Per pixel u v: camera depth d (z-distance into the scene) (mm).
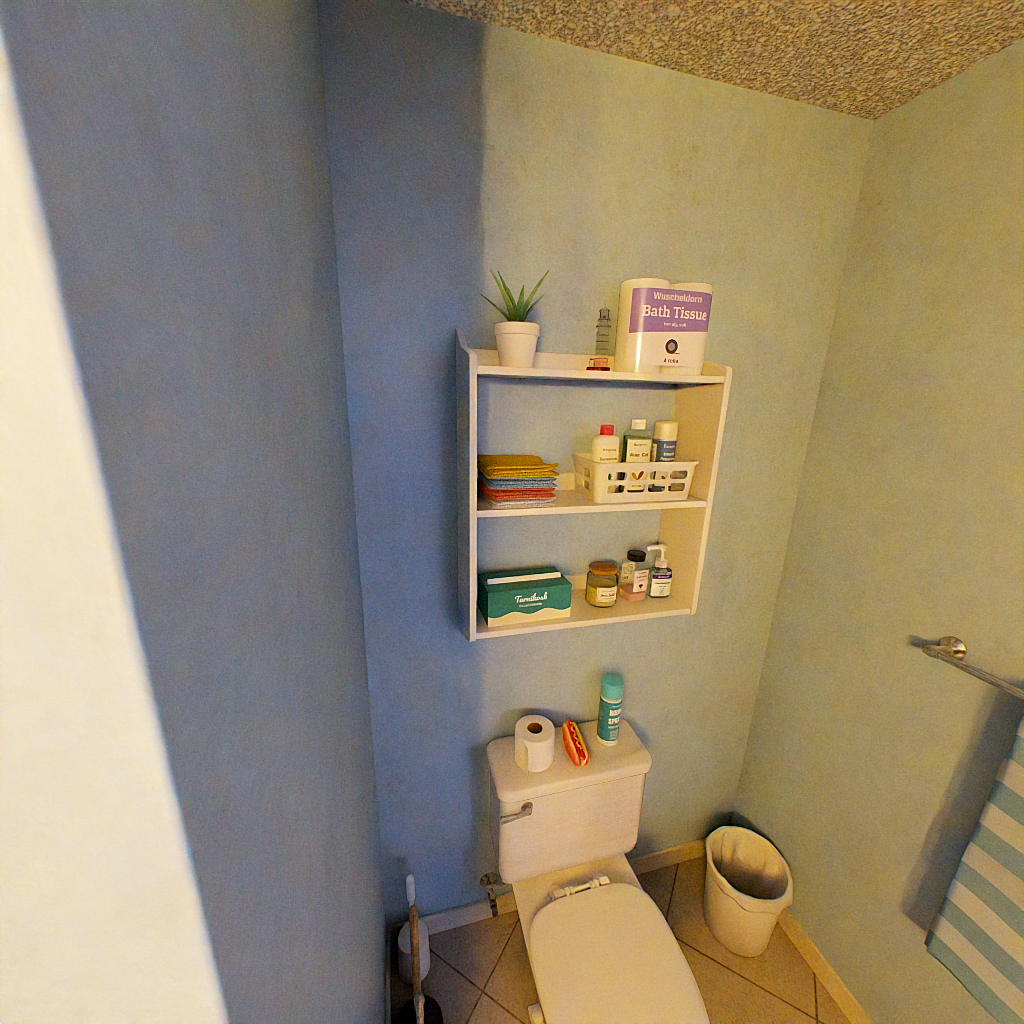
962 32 880
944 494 1055
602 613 1165
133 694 172
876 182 1168
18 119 124
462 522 1072
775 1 824
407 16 857
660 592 1246
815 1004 1374
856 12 842
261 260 361
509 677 1334
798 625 1460
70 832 180
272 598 346
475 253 1000
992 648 982
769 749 1601
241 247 311
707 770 1689
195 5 251
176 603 197
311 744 461
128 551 164
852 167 1185
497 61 914
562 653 1362
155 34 203
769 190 1141
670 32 902
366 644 1184
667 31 900
